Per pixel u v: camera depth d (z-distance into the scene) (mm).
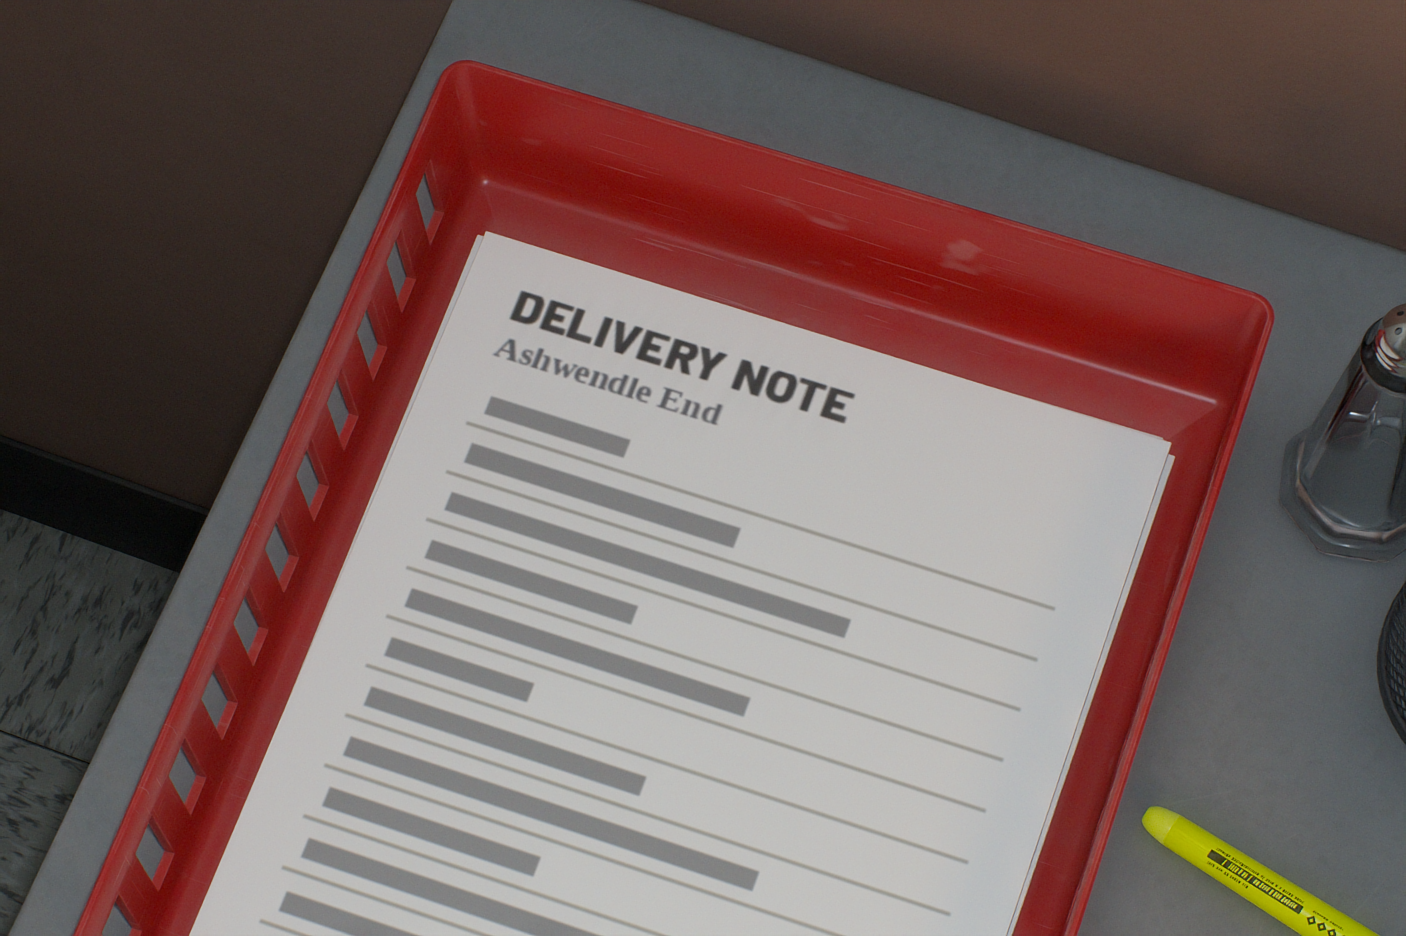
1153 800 1120
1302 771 1123
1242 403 1099
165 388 1726
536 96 1149
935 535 1131
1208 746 1126
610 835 1096
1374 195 1181
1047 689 1111
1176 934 1104
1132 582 1133
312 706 1113
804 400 1149
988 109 1223
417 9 1309
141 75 1439
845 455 1142
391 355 1169
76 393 1776
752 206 1163
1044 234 1121
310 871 1093
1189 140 1194
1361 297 1184
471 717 1111
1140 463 1139
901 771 1102
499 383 1153
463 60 1149
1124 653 1134
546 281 1166
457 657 1118
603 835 1096
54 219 1598
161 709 1137
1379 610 1142
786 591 1125
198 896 1110
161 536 1902
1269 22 1117
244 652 1110
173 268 1597
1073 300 1147
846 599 1123
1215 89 1161
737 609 1123
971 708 1109
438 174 1163
